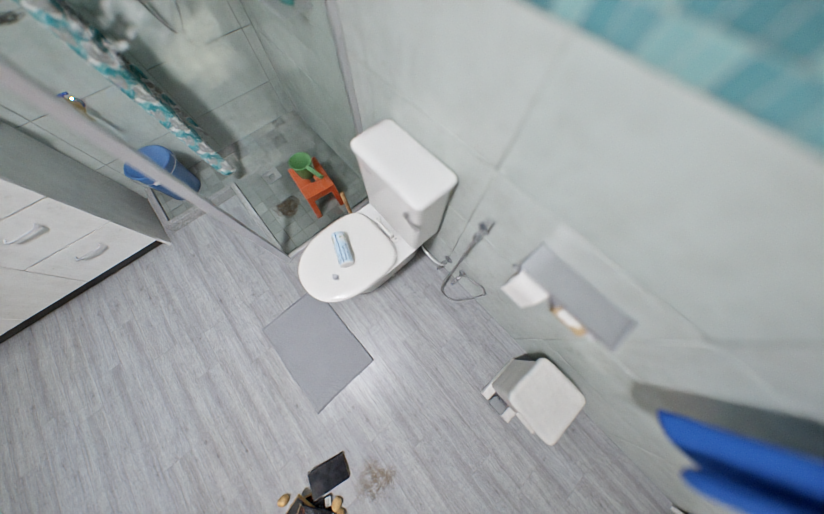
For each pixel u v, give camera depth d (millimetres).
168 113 1144
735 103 269
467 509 1068
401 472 1119
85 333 1364
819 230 280
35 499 1101
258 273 1479
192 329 1364
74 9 994
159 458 1150
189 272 1487
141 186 1612
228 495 1097
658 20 274
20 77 443
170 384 1264
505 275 935
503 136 537
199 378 1273
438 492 1091
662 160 349
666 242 414
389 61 673
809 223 282
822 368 357
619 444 1109
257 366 1290
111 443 1175
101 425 1202
